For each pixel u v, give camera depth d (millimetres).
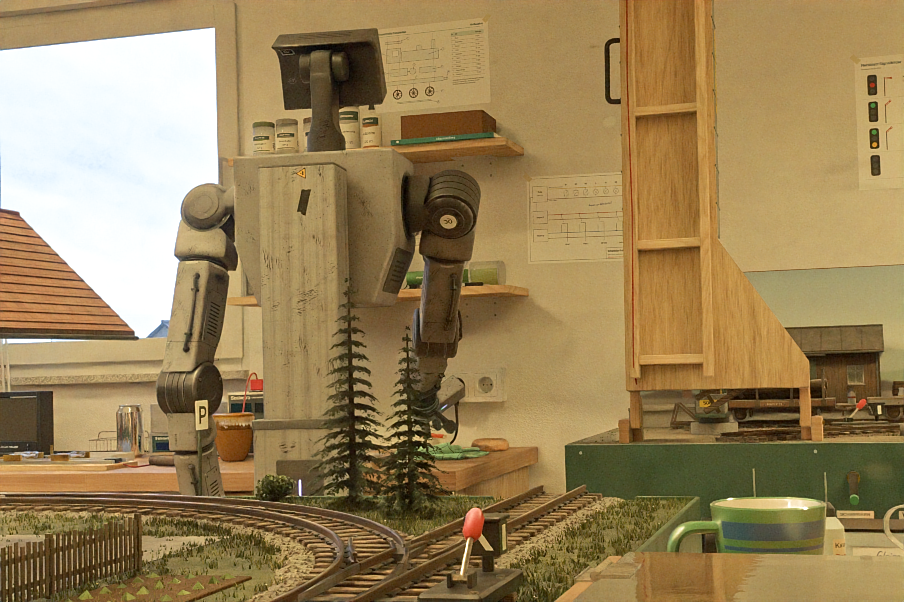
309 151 2397
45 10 3642
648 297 2406
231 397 3071
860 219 2971
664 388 2374
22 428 3355
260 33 3418
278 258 2211
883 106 2965
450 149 3077
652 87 2460
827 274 2981
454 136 3053
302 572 979
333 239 2197
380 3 3325
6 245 1191
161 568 1038
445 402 2991
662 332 2390
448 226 2361
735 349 2348
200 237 2412
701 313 2374
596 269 3139
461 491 2613
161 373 2358
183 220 2430
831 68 3001
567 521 1244
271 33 3409
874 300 2950
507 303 3200
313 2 3378
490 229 3219
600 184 3143
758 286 3024
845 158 2985
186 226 2425
